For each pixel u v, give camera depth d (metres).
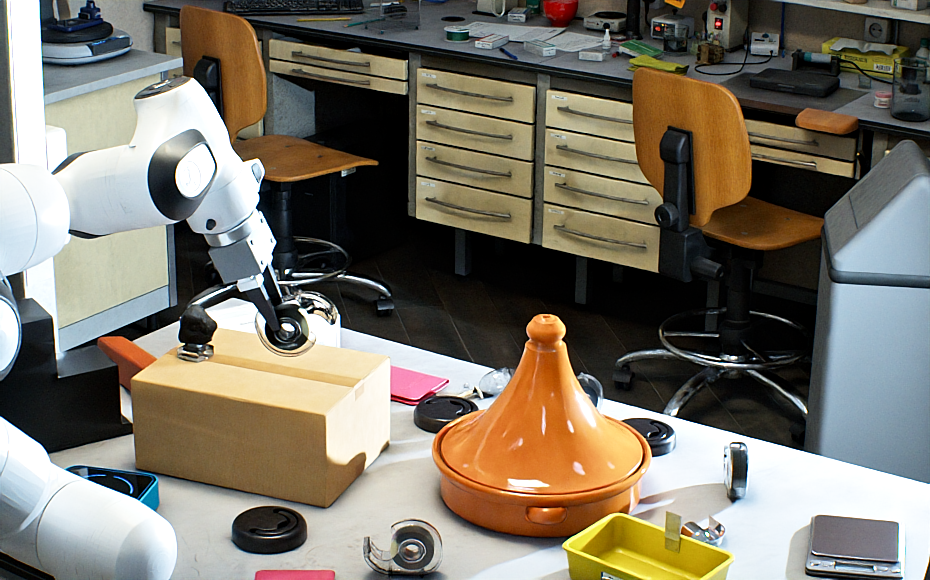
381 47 5.425
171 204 1.882
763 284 5.214
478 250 5.835
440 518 2.344
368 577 2.189
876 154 4.376
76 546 1.742
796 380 4.834
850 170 4.406
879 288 3.833
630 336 5.130
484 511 2.306
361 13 5.435
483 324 5.202
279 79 5.451
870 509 2.379
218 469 2.405
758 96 4.521
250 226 2.020
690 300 5.421
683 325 5.220
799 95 4.543
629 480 2.313
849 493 2.426
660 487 2.441
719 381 4.822
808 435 4.210
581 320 5.246
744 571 2.215
